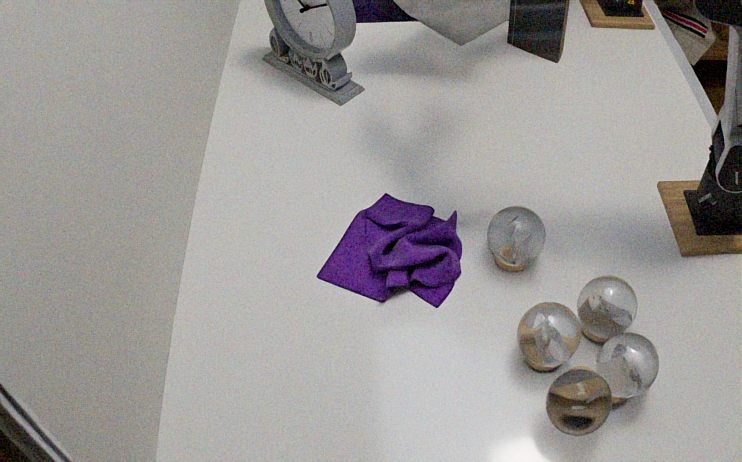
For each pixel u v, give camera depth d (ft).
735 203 3.201
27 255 1.725
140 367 2.596
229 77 4.242
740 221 3.298
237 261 3.314
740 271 3.200
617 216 3.452
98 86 2.269
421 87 4.127
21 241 1.693
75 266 2.052
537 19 4.135
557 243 3.349
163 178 3.038
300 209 3.521
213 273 3.269
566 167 3.681
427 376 2.904
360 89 4.090
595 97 4.061
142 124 2.755
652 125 3.899
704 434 2.653
